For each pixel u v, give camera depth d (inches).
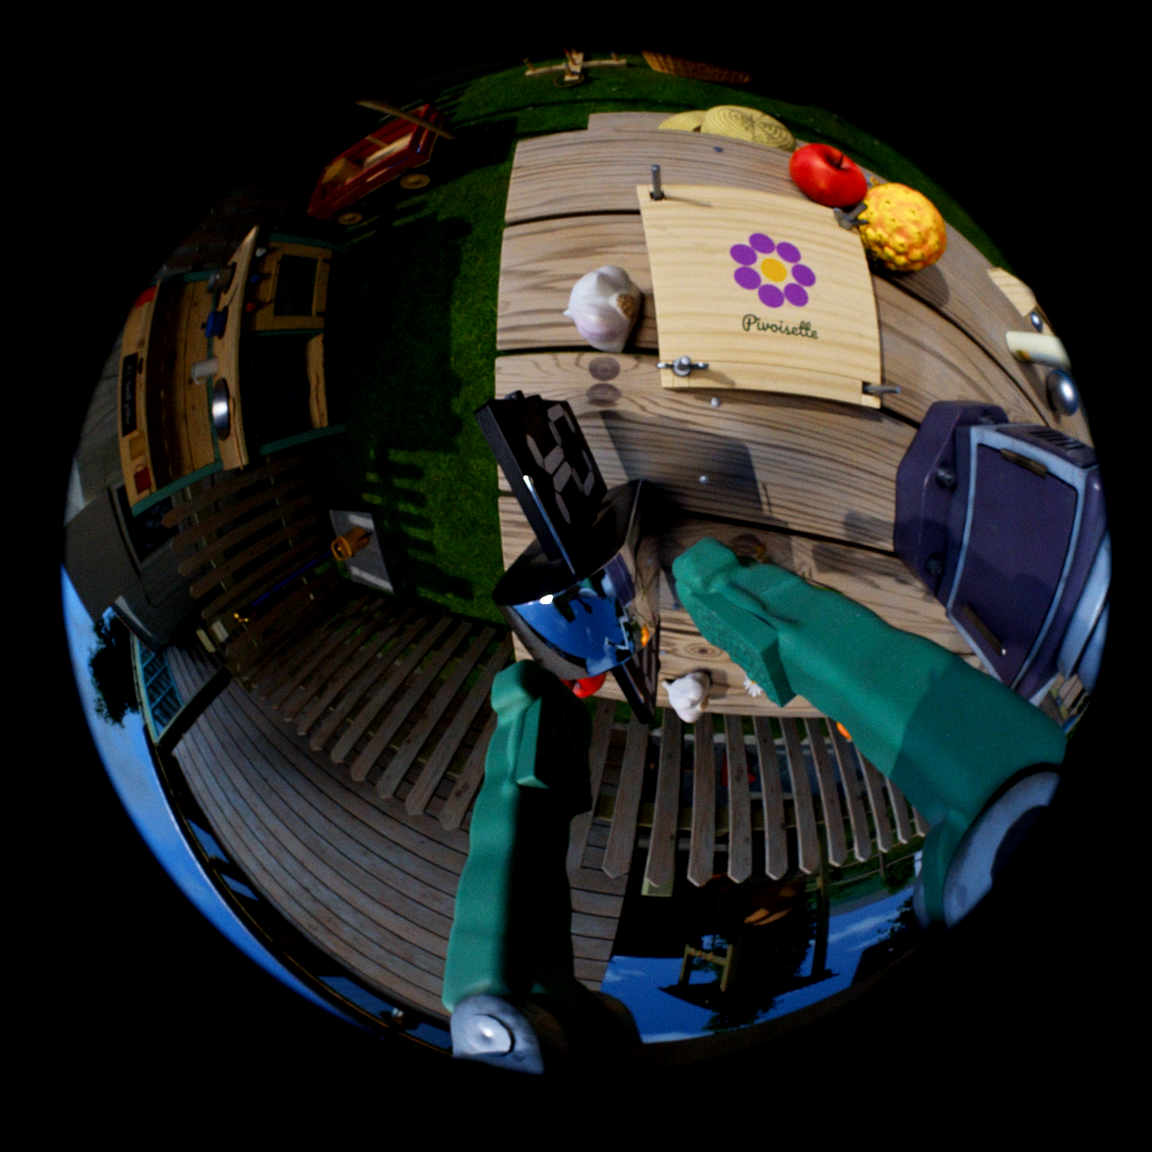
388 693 39.01
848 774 26.83
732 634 2.25
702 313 6.13
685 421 9.17
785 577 2.29
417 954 15.83
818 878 45.78
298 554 48.39
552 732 2.65
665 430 9.47
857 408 7.17
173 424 13.75
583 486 7.47
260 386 29.21
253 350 22.28
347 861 28.51
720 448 9.32
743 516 10.26
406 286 28.72
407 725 62.01
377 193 17.13
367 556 54.73
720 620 2.37
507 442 4.64
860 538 9.30
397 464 44.45
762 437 8.75
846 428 7.66
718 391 8.41
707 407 8.76
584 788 2.45
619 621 5.38
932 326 4.05
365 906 21.29
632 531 6.29
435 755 31.83
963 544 5.40
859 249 3.23
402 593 60.13
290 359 32.84
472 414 37.99
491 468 41.55
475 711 38.85
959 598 5.71
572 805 2.22
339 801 39.76
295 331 24.85
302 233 19.11
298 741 48.42
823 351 5.64
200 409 18.37
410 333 32.82
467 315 30.75
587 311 6.44
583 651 5.36
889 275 3.85
